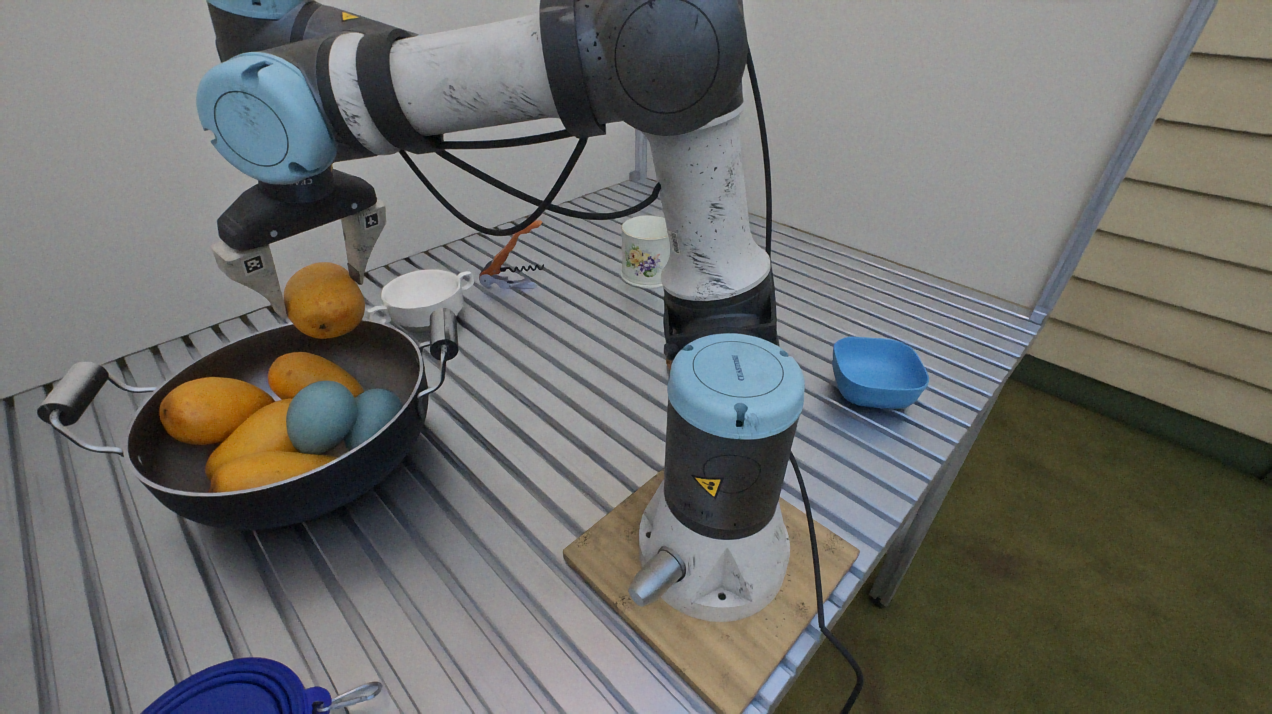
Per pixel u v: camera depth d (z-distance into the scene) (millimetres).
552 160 1098
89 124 623
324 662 425
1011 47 718
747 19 954
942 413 649
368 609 459
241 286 800
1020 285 828
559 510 542
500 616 454
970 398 668
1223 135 1337
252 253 470
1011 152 766
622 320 805
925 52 788
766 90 984
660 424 633
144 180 676
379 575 484
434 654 431
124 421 638
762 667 409
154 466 520
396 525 524
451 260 956
